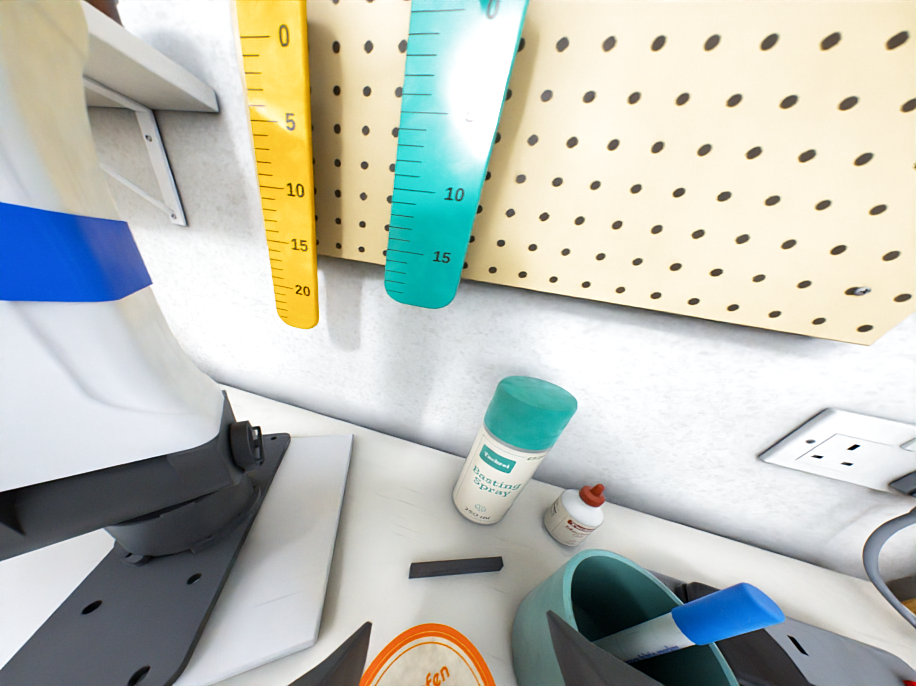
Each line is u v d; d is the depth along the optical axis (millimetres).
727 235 143
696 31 114
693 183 137
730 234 143
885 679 141
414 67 127
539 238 169
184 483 107
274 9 132
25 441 71
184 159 237
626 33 120
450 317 237
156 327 93
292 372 339
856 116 113
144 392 83
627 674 59
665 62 121
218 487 120
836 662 144
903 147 114
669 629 111
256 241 258
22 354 62
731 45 113
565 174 150
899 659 151
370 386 311
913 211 121
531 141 147
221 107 206
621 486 277
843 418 182
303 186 169
